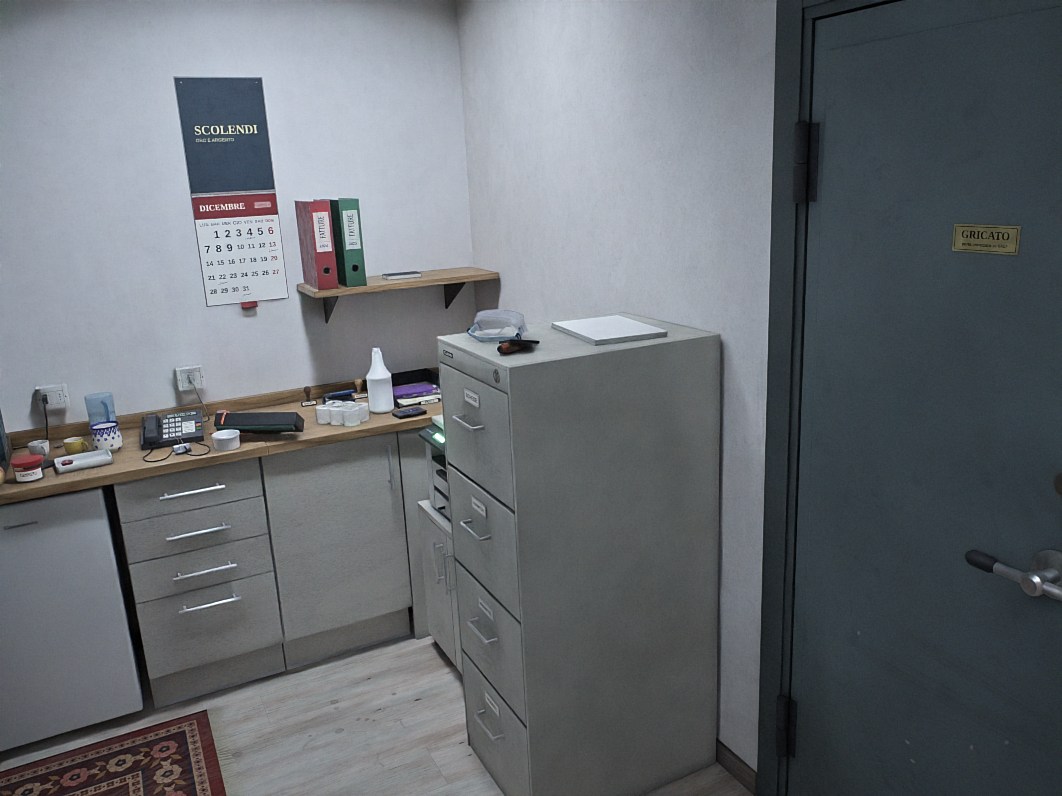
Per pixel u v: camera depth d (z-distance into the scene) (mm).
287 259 3309
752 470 2223
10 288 2906
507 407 1998
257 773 2613
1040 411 1495
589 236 2770
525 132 3052
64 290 2981
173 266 3127
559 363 2017
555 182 2914
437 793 2493
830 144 1819
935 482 1715
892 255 1721
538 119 2952
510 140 3168
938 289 1639
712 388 2250
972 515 1650
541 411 2021
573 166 2791
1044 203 1431
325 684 3056
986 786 1720
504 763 2412
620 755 2373
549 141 2907
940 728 1801
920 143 1624
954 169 1569
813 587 2082
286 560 3001
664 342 2148
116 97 2933
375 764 2628
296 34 3155
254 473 2885
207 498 2830
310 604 3077
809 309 1957
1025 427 1524
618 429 2136
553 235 2986
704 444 2278
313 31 3180
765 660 2288
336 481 3026
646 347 2124
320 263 3081
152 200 3050
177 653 2892
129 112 2960
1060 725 1555
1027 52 1417
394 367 3603
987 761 1709
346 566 3111
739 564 2335
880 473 1838
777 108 1934
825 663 2086
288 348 3382
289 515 2972
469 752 2663
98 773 2638
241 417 2902
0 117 2794
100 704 2817
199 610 2896
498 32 3117
